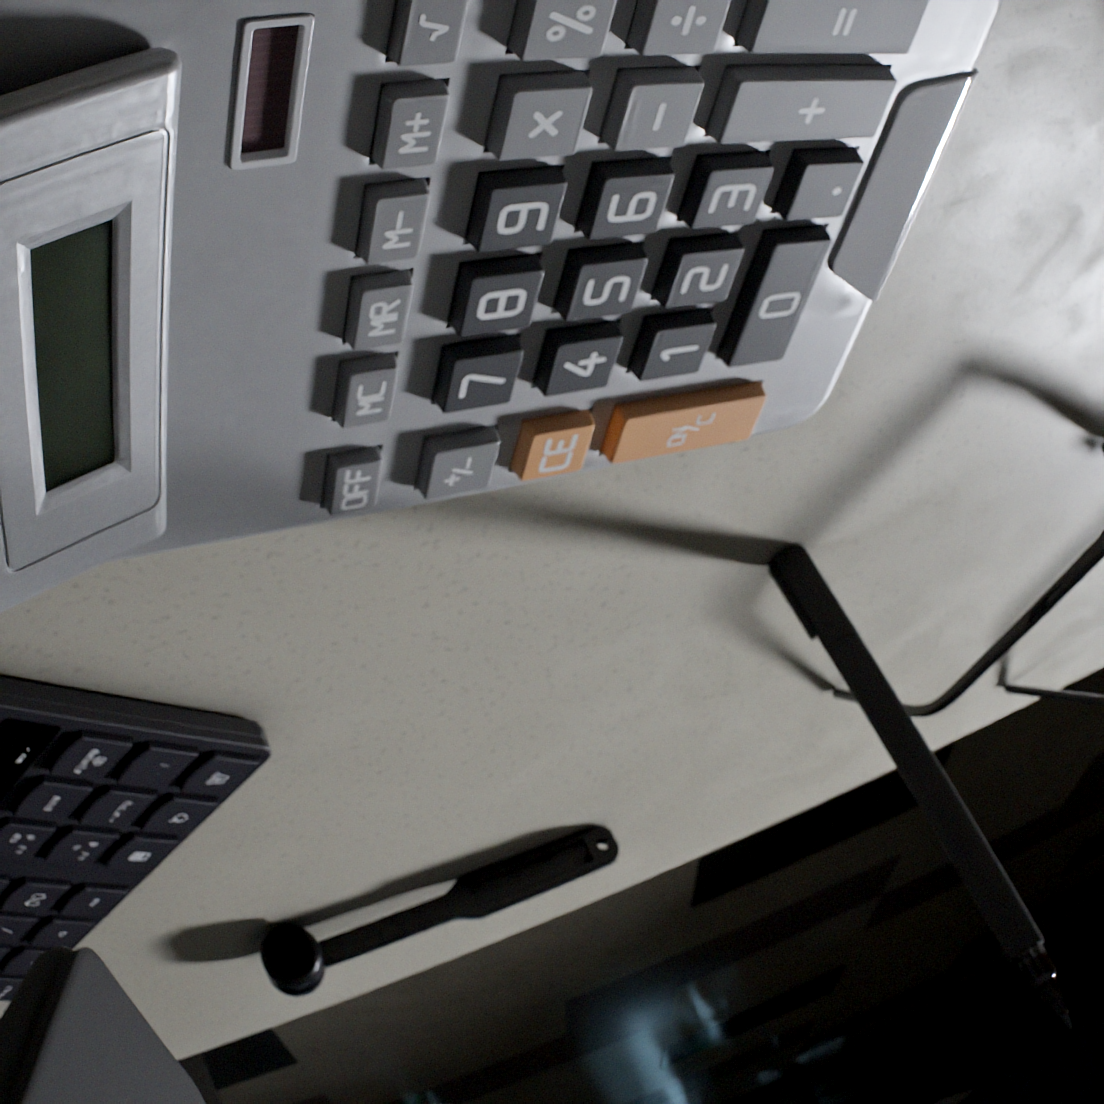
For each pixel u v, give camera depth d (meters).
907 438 0.377
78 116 0.176
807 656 0.459
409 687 0.373
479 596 0.352
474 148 0.225
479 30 0.206
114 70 0.178
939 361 0.354
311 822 0.410
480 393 0.268
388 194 0.222
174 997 0.475
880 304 0.324
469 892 0.480
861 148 0.261
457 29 0.201
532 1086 3.875
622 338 0.272
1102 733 3.465
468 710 0.395
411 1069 3.274
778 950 3.734
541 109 0.219
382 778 0.406
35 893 0.354
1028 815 3.771
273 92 0.202
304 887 0.443
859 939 4.043
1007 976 5.968
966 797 3.346
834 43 0.231
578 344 0.268
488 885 0.484
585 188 0.242
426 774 0.415
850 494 0.388
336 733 0.376
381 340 0.247
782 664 0.455
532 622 0.372
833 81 0.238
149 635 0.310
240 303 0.231
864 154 0.263
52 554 0.238
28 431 0.213
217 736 0.336
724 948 3.487
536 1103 4.074
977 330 0.350
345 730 0.377
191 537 0.272
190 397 0.243
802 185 0.257
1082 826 4.212
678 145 0.237
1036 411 0.395
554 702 0.412
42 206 0.183
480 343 0.262
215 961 0.463
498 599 0.357
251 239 0.221
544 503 0.333
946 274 0.325
